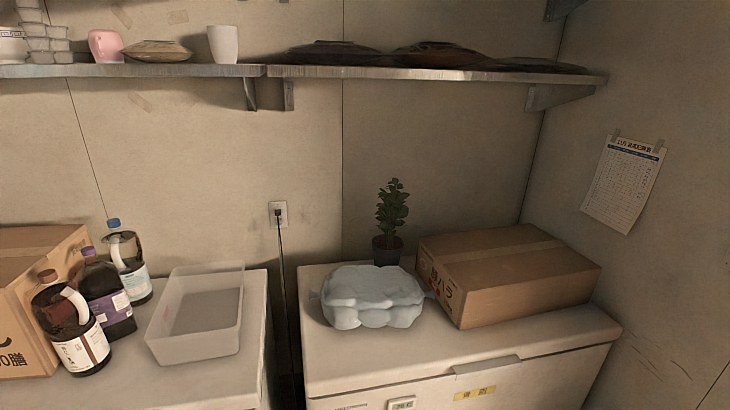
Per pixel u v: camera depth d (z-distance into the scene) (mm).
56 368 862
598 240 1205
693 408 912
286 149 1256
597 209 1181
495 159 1471
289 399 1715
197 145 1182
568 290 1117
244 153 1229
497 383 1047
